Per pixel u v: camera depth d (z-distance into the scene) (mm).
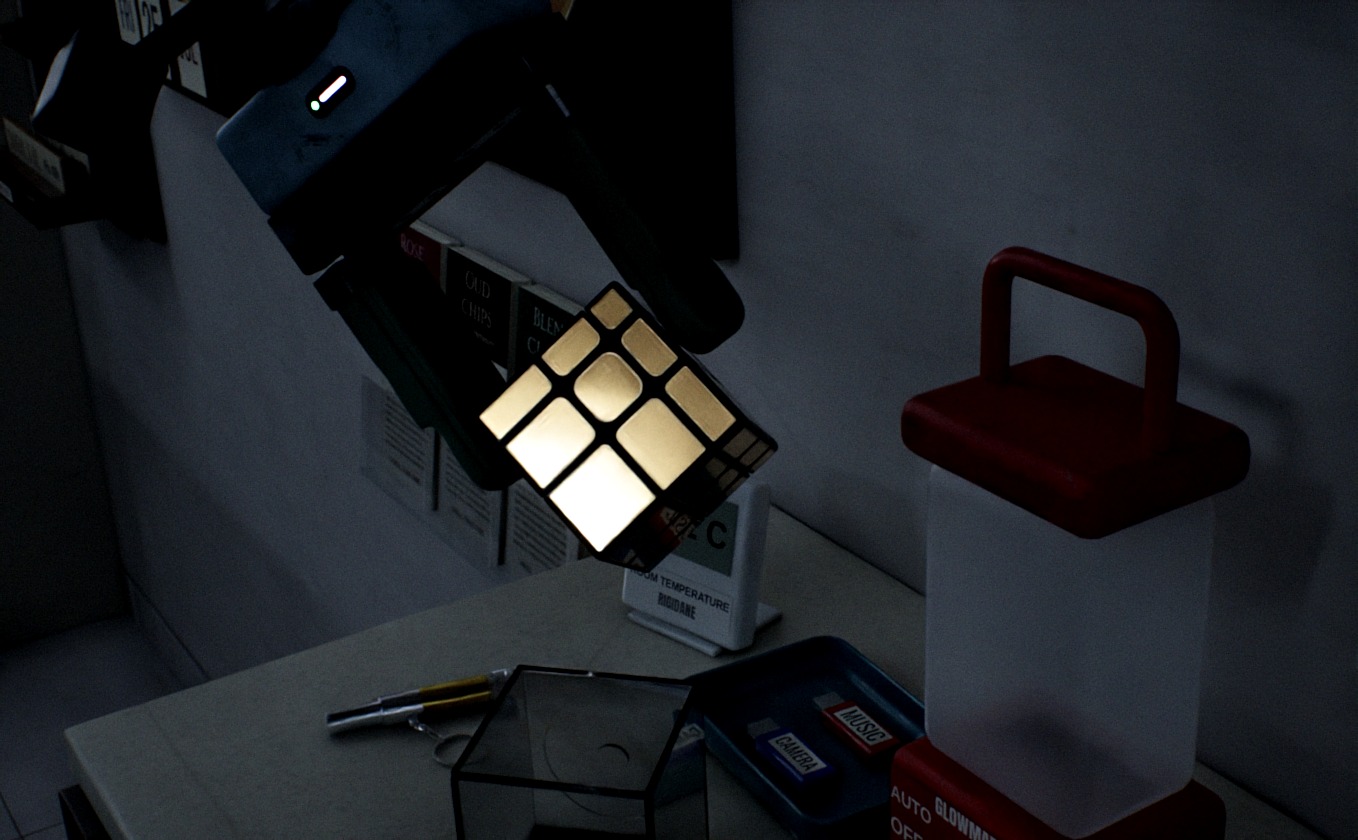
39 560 2581
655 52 973
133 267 2149
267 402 1814
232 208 1752
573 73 483
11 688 2493
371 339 528
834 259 906
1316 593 689
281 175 508
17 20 2170
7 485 2521
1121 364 748
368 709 806
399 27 474
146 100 443
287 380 1739
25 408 2501
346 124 492
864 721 779
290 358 1713
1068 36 727
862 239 882
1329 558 679
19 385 2487
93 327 2420
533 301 1173
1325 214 641
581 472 487
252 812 755
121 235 2160
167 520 2329
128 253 2153
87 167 2011
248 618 2097
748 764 744
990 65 771
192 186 1851
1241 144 665
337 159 499
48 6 2120
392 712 806
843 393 929
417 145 485
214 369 1954
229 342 1878
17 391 2488
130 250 2141
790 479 995
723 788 758
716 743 769
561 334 494
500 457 530
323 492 1729
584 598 918
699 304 482
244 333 1823
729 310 492
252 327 1794
